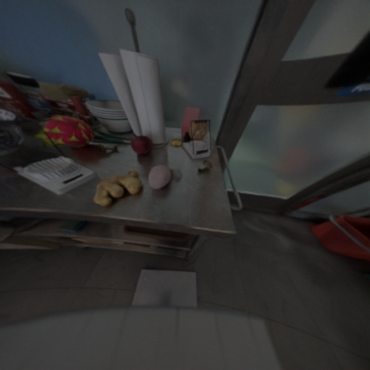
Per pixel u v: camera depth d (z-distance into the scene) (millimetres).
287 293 812
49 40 652
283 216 1244
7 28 630
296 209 1139
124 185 261
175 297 727
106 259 849
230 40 2397
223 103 2644
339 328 760
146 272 799
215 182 329
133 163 365
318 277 901
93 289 747
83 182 287
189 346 121
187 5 1969
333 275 925
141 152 378
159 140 447
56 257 855
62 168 270
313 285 864
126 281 773
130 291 743
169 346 120
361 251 914
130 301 716
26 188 266
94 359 116
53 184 261
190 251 586
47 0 616
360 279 938
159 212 243
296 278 875
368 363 710
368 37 139
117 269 812
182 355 118
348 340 740
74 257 855
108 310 132
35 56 672
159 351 118
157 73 323
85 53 725
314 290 847
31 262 841
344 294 863
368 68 138
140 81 314
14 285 774
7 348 123
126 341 121
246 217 1192
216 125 3094
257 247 988
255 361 121
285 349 675
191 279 790
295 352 676
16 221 571
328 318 775
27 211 235
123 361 115
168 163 381
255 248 980
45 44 654
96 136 441
